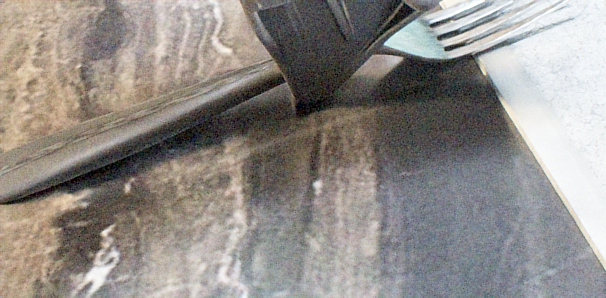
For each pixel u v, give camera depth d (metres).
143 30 0.473
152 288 0.391
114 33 0.475
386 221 0.394
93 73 0.462
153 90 0.451
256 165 0.418
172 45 0.465
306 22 0.393
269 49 0.388
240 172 0.417
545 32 0.432
